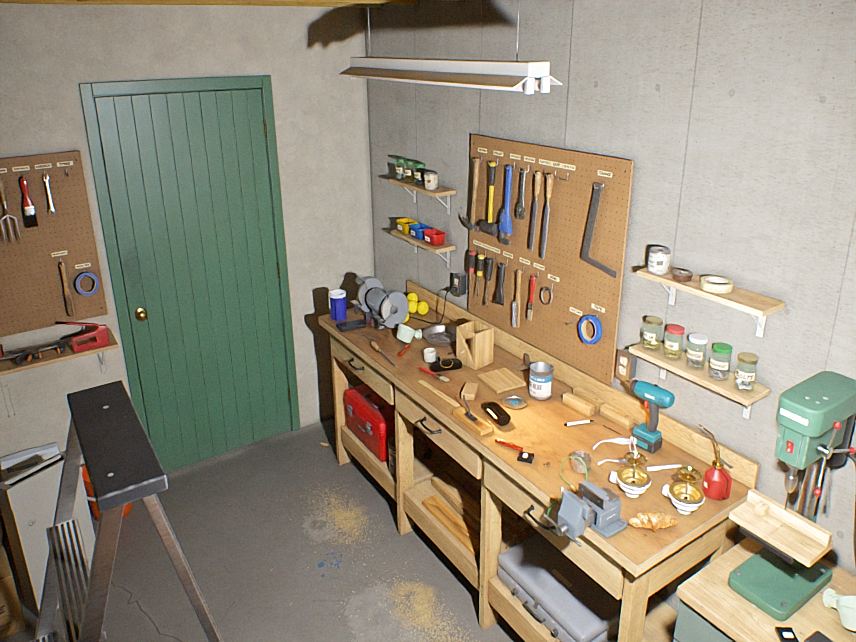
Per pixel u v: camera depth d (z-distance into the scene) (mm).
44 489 2993
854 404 1904
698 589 2084
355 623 3066
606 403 2851
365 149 4325
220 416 4246
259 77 3812
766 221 2165
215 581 3316
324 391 4643
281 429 4527
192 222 3825
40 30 3174
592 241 2788
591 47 2642
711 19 2194
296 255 4244
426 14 3535
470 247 3536
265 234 4090
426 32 3565
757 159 2151
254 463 4235
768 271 2190
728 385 2281
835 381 1942
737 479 2414
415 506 3425
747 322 2289
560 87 2820
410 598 3197
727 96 2198
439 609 3134
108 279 3651
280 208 4088
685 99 2333
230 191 3900
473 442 2703
